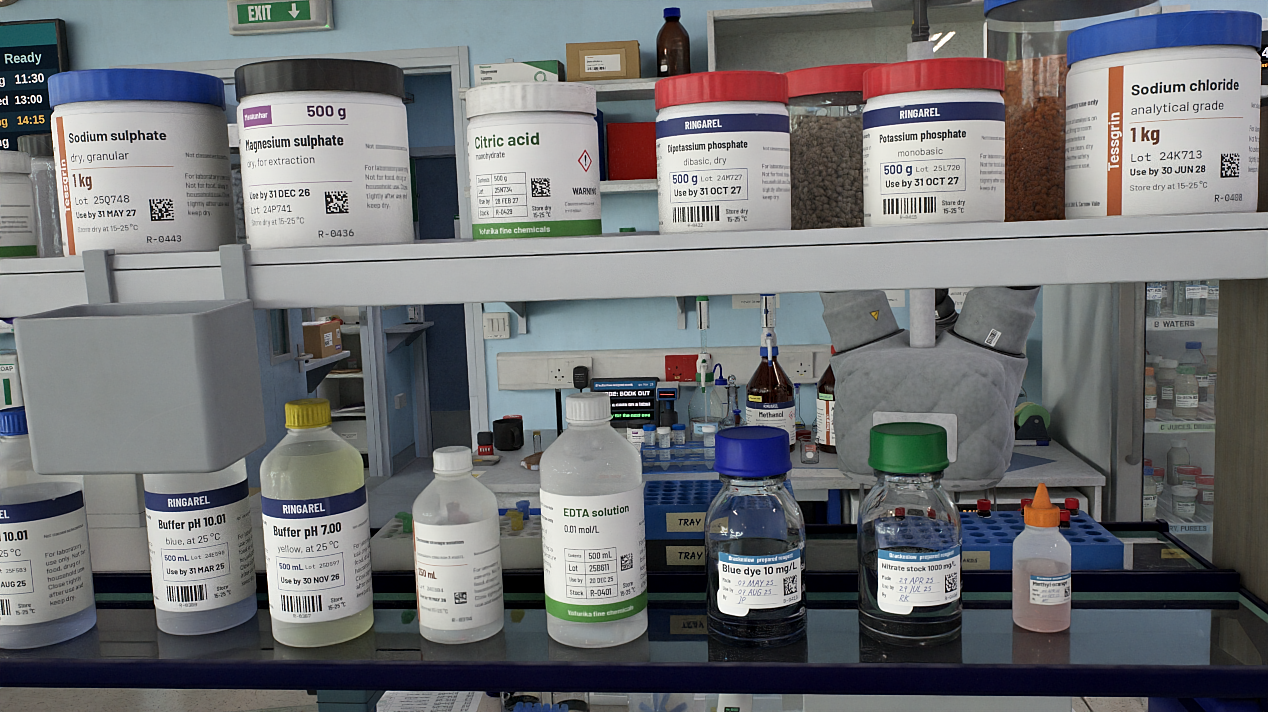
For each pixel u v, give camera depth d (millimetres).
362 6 3463
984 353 2177
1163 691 655
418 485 6684
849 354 2287
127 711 1541
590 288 662
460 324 7450
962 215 662
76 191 709
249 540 815
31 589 770
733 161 678
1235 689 650
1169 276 626
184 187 721
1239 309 802
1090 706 1443
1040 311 3355
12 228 768
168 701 1569
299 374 4838
